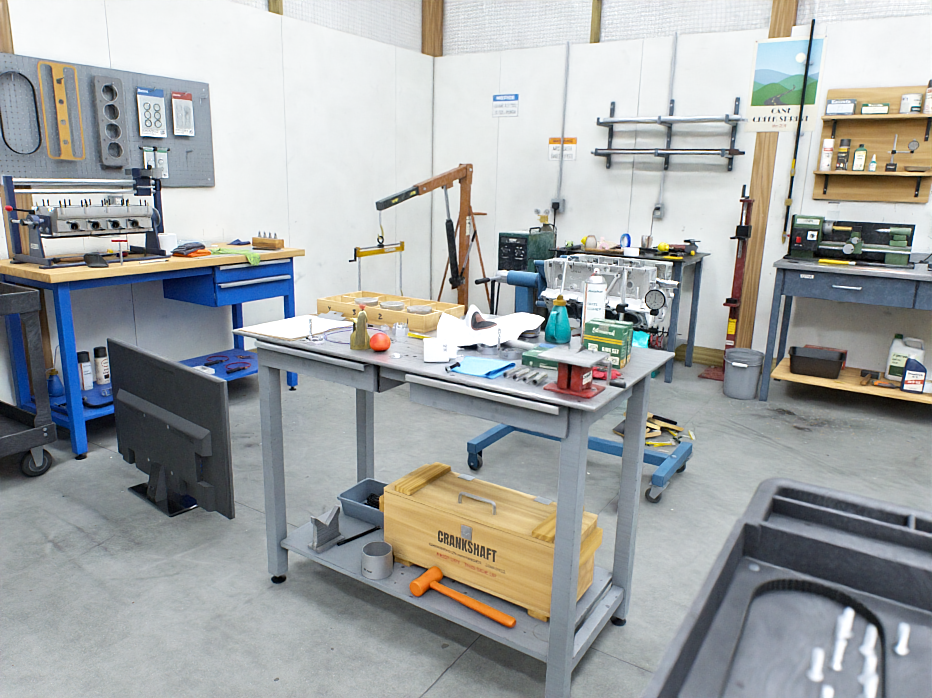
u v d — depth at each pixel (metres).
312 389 4.357
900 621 0.939
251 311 4.702
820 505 1.190
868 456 3.523
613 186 5.325
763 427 3.902
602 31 5.277
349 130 5.240
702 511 2.882
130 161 3.801
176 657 1.934
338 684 1.849
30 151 3.367
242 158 4.451
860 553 0.995
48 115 3.411
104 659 1.918
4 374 3.437
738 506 2.936
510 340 1.949
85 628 2.045
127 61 3.723
